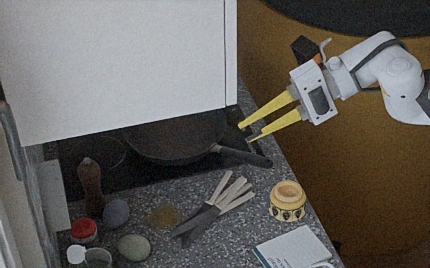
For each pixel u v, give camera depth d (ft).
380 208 8.482
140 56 3.399
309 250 5.249
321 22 7.054
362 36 7.064
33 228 3.821
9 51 3.186
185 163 5.955
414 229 8.918
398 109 4.067
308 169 8.325
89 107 3.504
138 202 5.701
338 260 5.204
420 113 4.123
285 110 8.004
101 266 5.134
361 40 7.061
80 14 3.169
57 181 4.756
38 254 3.958
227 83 3.658
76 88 3.412
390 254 9.061
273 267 5.135
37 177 4.735
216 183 5.848
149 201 5.707
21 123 3.450
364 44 4.123
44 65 3.282
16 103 3.370
